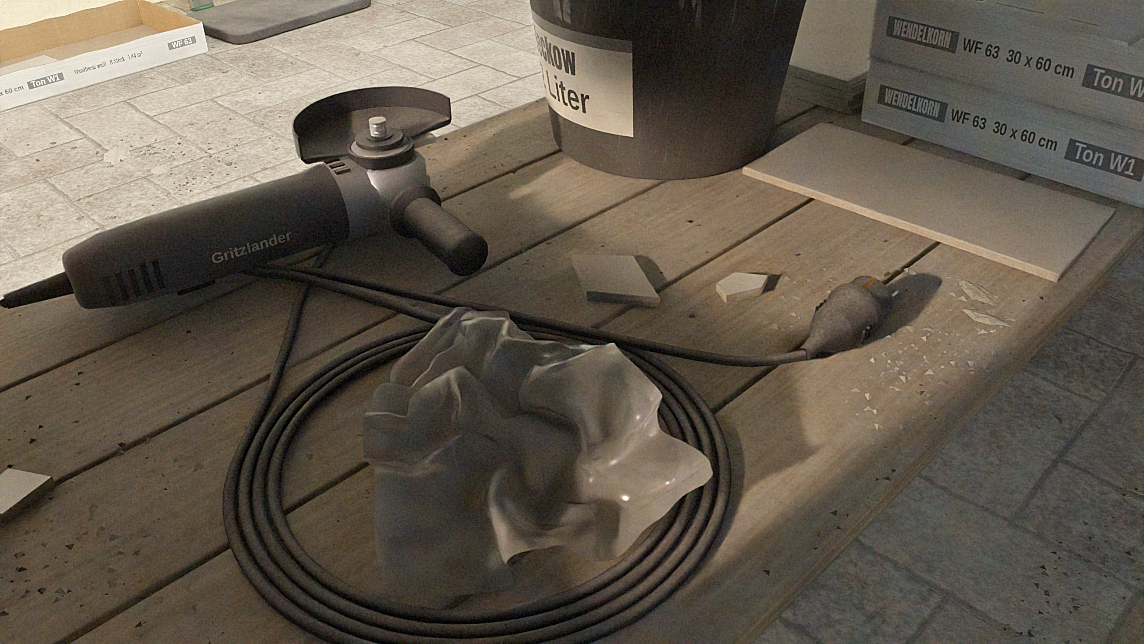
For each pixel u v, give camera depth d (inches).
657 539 20.61
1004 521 35.52
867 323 26.03
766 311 28.27
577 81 34.15
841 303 26.03
